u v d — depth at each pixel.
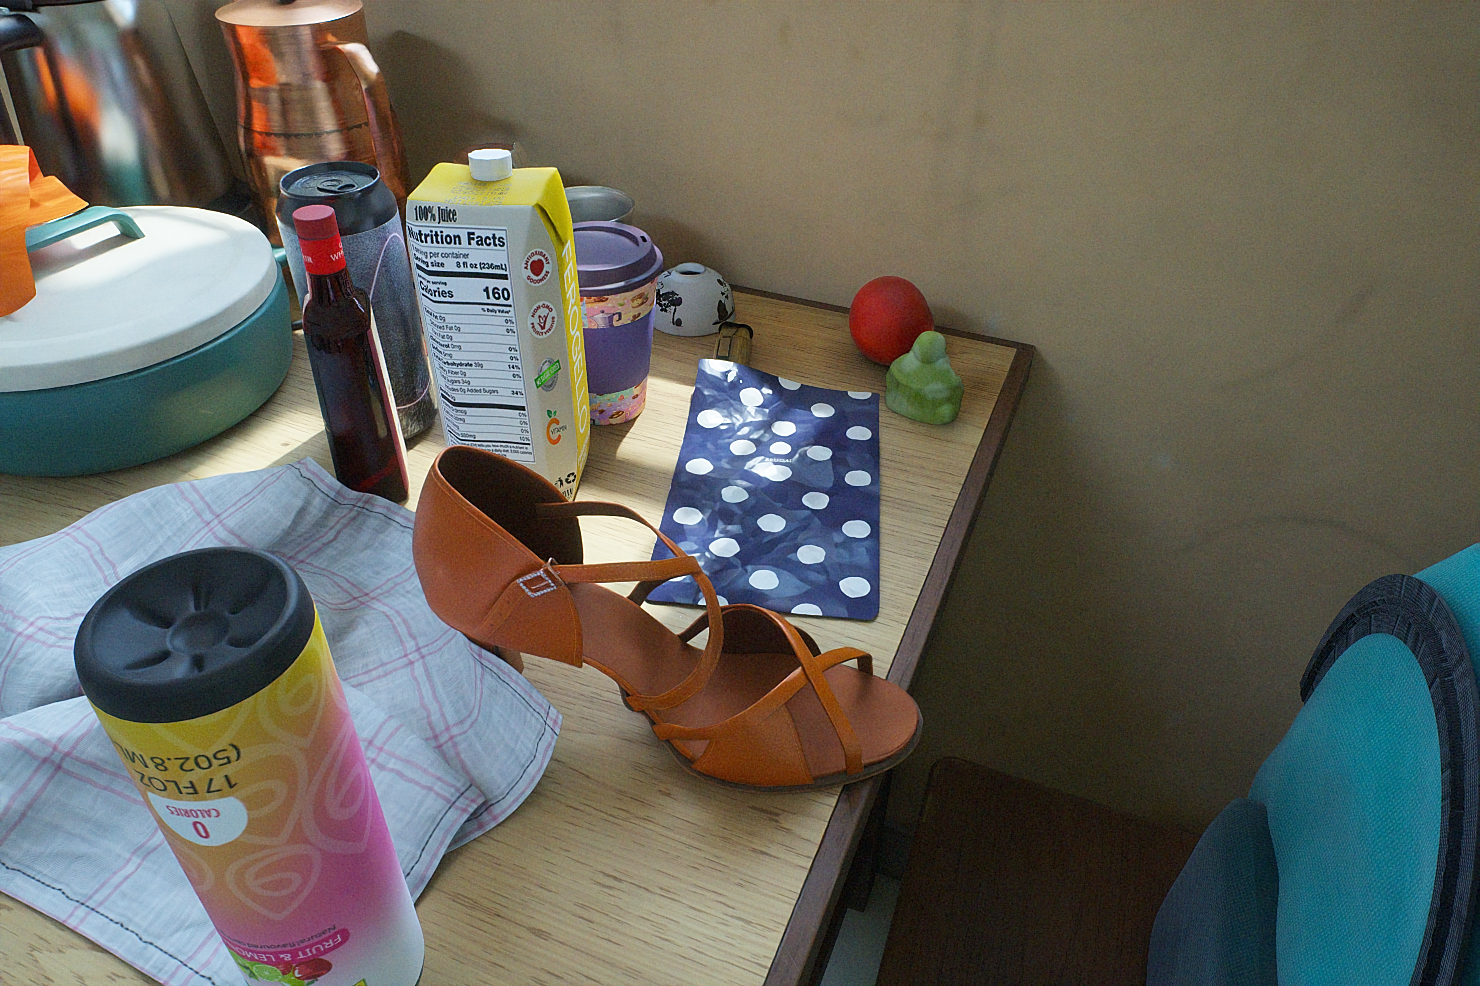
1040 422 0.824
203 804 0.245
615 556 0.576
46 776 0.423
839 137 0.755
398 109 0.893
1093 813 0.807
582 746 0.471
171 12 0.929
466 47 0.832
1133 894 0.752
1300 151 0.643
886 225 0.780
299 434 0.666
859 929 1.190
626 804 0.447
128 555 0.544
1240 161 0.660
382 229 0.576
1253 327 0.717
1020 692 1.000
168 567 0.256
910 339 0.709
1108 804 1.041
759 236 0.827
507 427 0.560
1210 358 0.741
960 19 0.677
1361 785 0.464
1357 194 0.645
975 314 0.793
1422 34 0.585
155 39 0.800
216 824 0.250
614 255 0.625
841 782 0.454
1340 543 0.783
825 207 0.791
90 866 0.417
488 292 0.511
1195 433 0.778
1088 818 0.804
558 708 0.488
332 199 0.555
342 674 0.501
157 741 0.230
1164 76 0.649
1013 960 0.711
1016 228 0.742
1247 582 0.834
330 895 0.283
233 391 0.646
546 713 0.441
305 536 0.562
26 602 0.491
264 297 0.660
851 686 0.492
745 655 0.507
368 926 0.302
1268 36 0.615
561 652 0.436
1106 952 0.717
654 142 0.816
